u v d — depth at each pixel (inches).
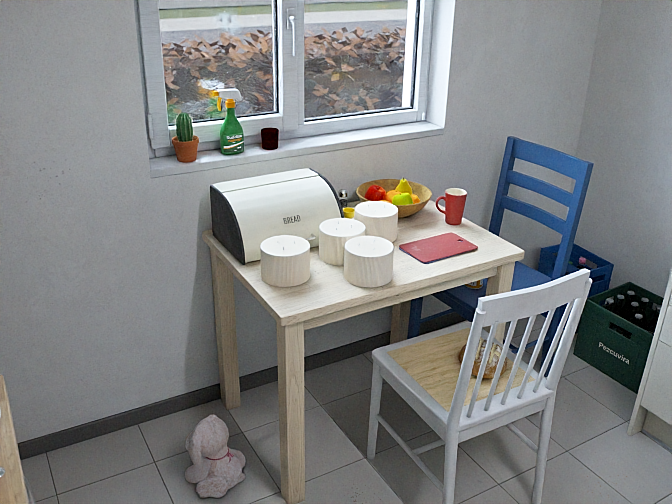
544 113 115.70
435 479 77.80
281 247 77.05
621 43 110.63
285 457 80.99
